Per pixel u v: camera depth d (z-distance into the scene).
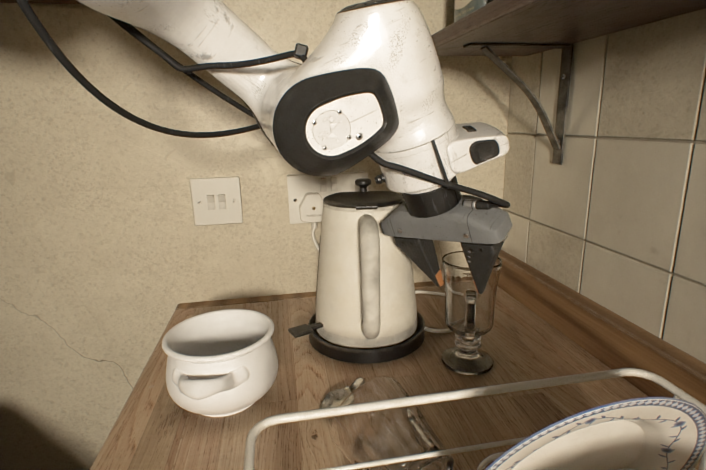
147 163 0.761
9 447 0.839
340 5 0.756
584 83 0.641
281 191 0.815
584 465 0.286
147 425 0.492
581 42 0.641
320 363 0.611
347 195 0.620
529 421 0.485
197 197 0.783
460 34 0.572
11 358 0.799
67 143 0.732
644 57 0.535
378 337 0.610
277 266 0.848
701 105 0.471
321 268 0.634
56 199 0.749
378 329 0.548
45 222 0.755
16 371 0.807
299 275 0.860
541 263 0.778
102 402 0.850
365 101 0.376
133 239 0.788
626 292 0.588
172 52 0.727
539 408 0.506
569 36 0.593
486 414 0.498
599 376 0.350
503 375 0.572
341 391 0.529
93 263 0.785
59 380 0.825
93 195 0.758
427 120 0.415
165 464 0.435
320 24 0.758
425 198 0.462
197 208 0.788
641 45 0.538
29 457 0.851
